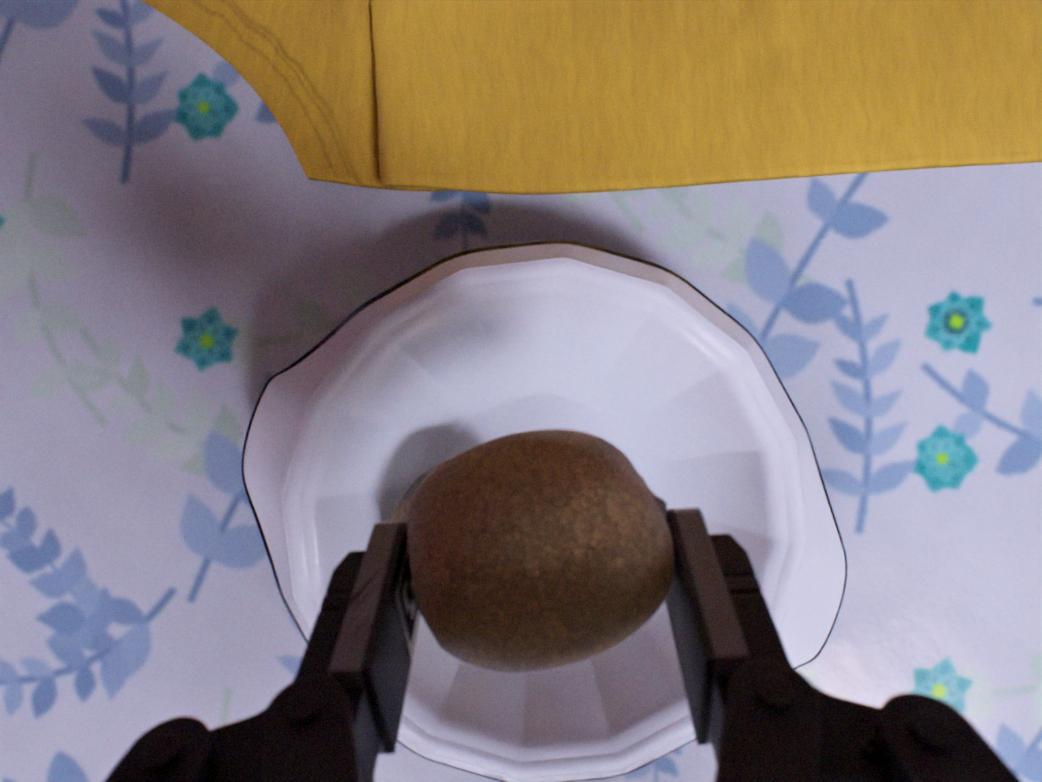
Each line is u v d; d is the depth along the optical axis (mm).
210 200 242
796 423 201
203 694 247
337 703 98
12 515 247
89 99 242
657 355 211
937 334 238
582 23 236
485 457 124
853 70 234
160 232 243
